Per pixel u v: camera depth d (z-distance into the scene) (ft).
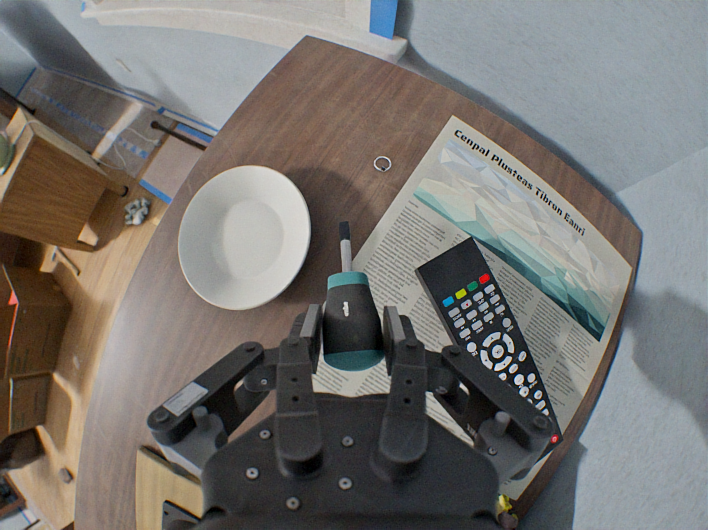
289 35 1.236
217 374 0.308
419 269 0.640
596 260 0.718
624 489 0.397
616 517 0.358
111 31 1.678
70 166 2.323
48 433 2.942
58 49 2.485
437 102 0.782
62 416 3.027
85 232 3.485
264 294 0.633
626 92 0.605
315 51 0.811
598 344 0.682
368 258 0.714
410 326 0.471
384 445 0.203
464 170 0.748
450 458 0.213
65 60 2.978
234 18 1.101
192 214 0.658
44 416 2.967
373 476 0.199
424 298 0.701
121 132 3.731
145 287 0.701
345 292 0.499
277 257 0.688
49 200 2.222
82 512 0.562
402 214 0.729
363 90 0.785
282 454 0.190
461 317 0.627
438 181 0.743
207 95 2.519
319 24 1.028
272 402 0.666
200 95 2.587
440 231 0.724
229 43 1.528
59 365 3.164
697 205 0.505
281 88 0.787
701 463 0.219
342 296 0.496
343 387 0.671
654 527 0.232
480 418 0.294
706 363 0.340
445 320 0.626
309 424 0.223
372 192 0.738
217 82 2.160
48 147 1.870
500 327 0.623
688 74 0.343
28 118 1.721
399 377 0.299
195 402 0.259
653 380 0.510
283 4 1.058
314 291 0.704
